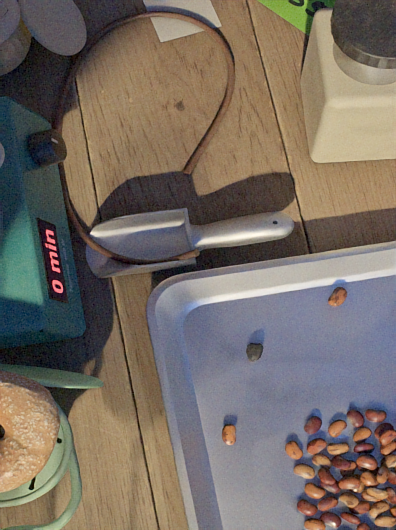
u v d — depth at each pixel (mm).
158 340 705
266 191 762
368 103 651
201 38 801
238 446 706
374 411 705
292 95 785
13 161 699
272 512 692
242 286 732
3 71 777
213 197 762
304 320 732
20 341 693
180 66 794
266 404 714
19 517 695
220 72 792
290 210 758
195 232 728
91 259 748
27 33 770
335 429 702
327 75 655
